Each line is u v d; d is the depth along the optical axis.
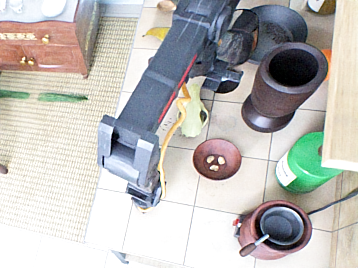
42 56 1.742
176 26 0.511
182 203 0.872
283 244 0.677
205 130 0.912
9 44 1.707
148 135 0.468
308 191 0.791
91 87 1.870
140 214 0.890
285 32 0.930
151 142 0.464
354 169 0.382
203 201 0.861
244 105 0.877
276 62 0.764
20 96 1.951
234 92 0.923
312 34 0.917
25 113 1.925
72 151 1.785
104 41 1.937
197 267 0.820
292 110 0.774
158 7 1.050
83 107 1.846
